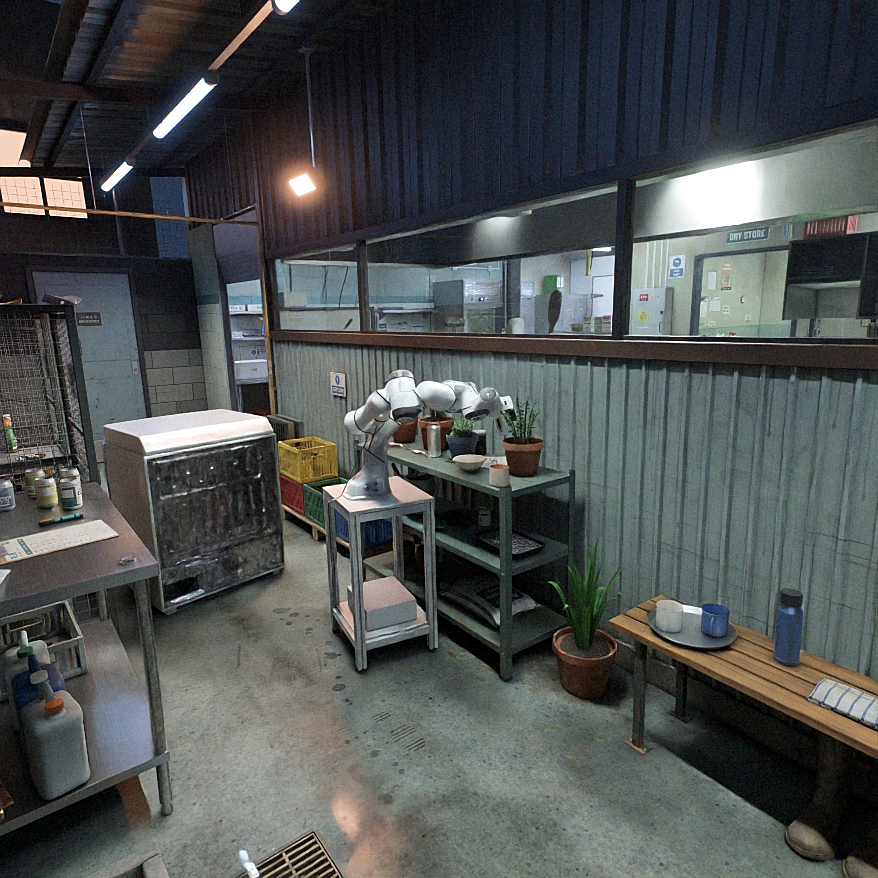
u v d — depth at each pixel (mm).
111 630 2665
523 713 2377
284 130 4607
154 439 3097
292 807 1963
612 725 2302
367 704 2454
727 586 2231
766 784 2020
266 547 3627
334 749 2211
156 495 3101
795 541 2017
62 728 1733
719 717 2309
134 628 3115
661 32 2144
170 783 1947
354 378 4288
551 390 2788
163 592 3198
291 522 4624
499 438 3126
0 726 2071
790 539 2029
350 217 4011
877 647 1874
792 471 1992
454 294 8607
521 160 2770
